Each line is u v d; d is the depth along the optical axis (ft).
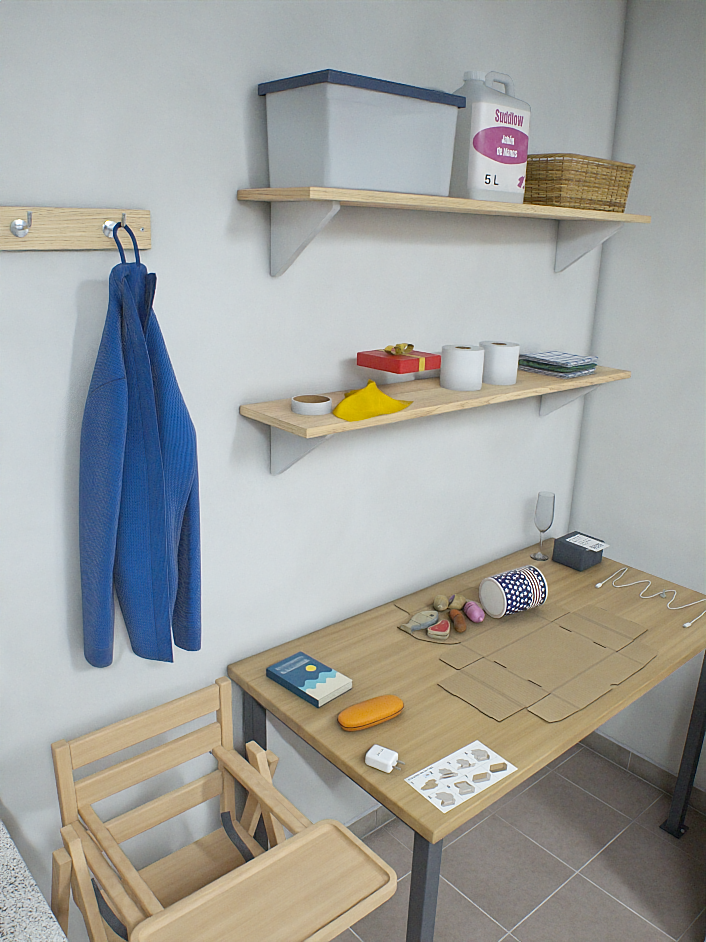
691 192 6.921
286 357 5.460
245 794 6.318
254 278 5.115
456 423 6.899
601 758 8.800
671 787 8.176
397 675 5.744
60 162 4.098
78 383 4.495
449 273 6.346
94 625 4.656
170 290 4.734
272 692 5.480
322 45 4.987
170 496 4.617
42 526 4.569
